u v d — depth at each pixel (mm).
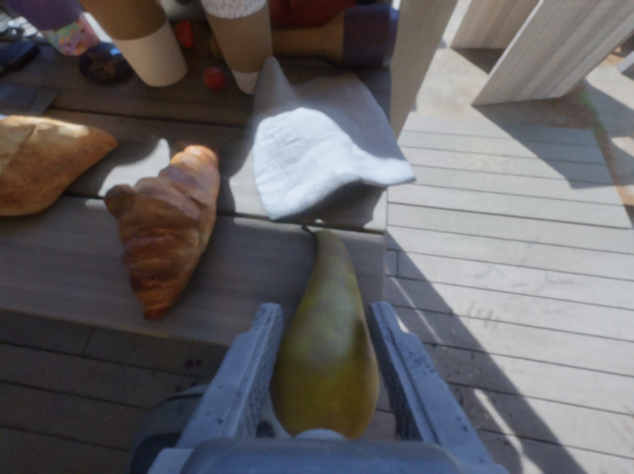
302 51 252
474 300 884
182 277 157
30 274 183
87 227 197
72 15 265
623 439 719
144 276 143
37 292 177
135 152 228
